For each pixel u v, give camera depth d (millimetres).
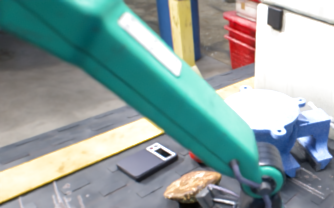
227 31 4031
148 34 300
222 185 782
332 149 958
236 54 2966
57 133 920
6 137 1933
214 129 320
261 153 387
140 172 760
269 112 741
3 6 225
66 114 2195
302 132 823
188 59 2166
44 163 765
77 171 765
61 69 2713
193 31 2989
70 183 732
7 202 670
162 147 847
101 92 2484
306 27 897
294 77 991
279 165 385
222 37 3828
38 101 2284
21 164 754
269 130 687
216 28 4077
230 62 3246
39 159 774
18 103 2236
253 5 2680
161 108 295
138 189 741
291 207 750
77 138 867
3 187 692
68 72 2684
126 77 273
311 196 787
